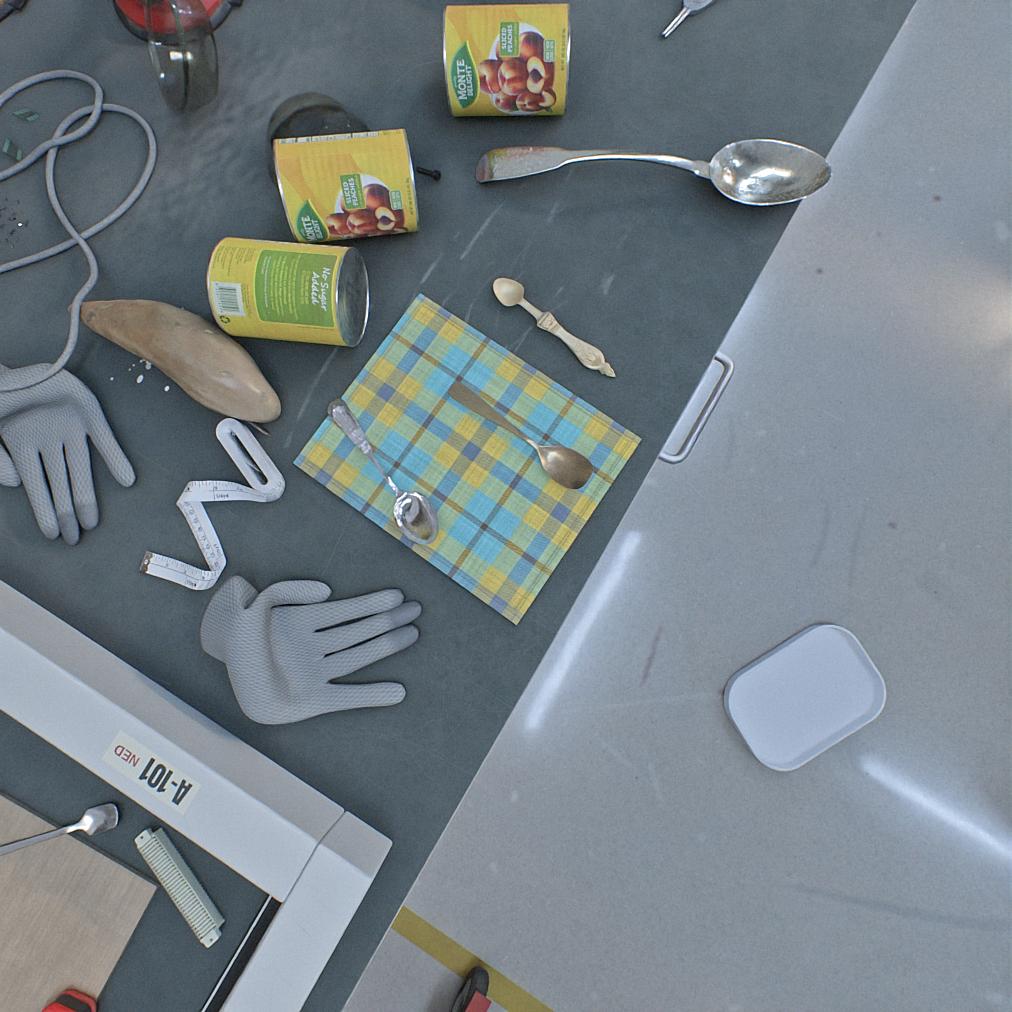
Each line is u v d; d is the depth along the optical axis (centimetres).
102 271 52.3
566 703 127.8
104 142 54.3
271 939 38.0
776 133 52.5
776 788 123.9
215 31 55.8
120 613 47.5
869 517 132.1
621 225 51.6
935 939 118.9
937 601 128.9
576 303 50.6
